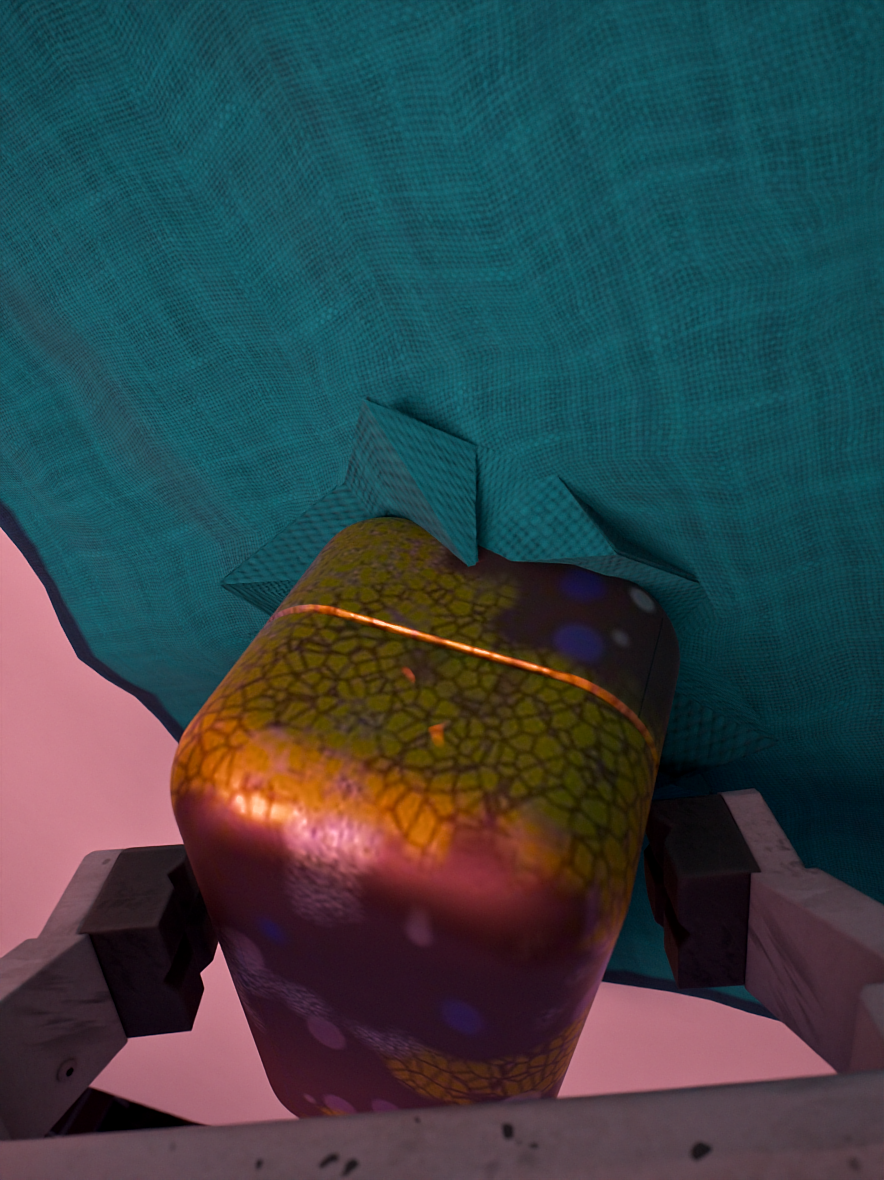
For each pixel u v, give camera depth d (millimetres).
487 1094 102
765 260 78
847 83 68
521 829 75
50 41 90
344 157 86
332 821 78
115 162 96
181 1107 458
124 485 133
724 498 94
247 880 86
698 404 88
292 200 91
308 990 100
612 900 77
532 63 75
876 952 80
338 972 93
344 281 96
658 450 93
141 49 87
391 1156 59
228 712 85
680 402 89
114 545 143
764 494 92
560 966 77
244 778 81
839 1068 89
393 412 96
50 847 259
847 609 99
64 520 145
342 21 78
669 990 174
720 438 89
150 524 136
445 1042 95
